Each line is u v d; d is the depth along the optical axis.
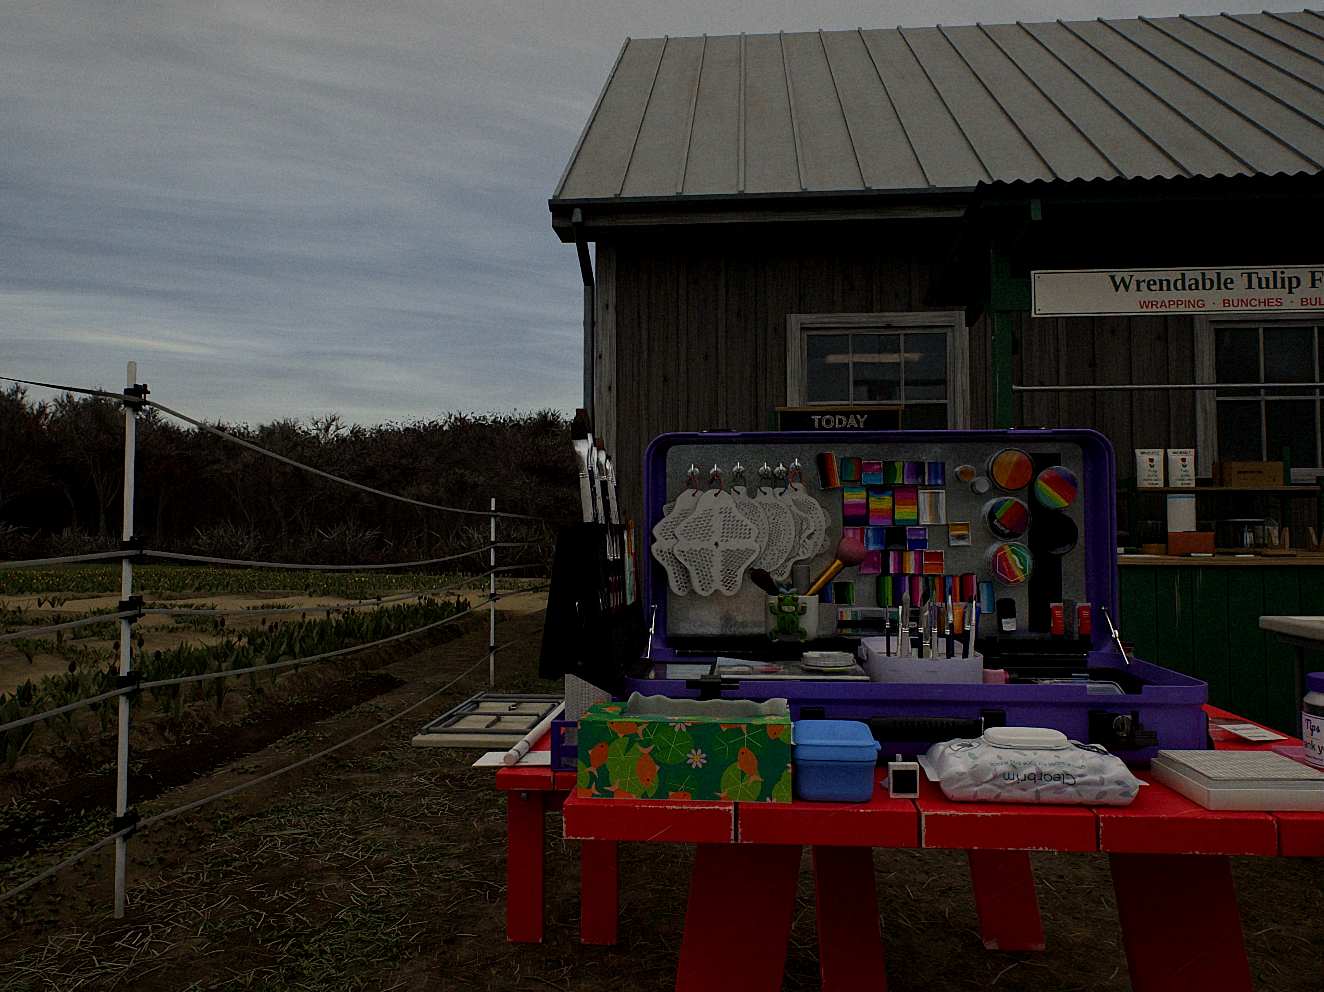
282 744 4.378
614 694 1.294
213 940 2.499
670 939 2.502
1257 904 2.729
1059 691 1.175
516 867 2.495
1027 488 1.563
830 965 1.411
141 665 6.048
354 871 3.001
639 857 3.125
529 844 2.495
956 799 1.040
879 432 1.536
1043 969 2.330
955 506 1.570
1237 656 4.151
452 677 6.375
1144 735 1.079
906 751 1.196
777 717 1.082
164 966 2.351
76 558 2.449
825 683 1.198
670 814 1.036
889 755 1.198
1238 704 4.143
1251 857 3.118
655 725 1.060
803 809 1.026
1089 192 4.048
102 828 3.162
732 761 1.051
